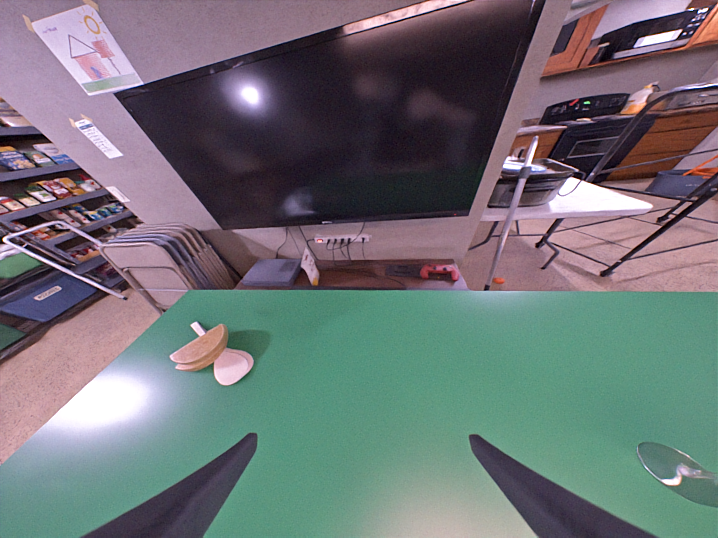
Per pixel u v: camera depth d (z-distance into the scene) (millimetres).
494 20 422
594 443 312
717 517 247
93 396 498
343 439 360
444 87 512
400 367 448
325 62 508
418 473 313
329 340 531
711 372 362
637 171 2536
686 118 2114
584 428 327
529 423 342
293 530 286
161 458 376
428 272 1036
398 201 777
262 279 1127
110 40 668
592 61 2118
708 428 308
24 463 401
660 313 462
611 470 288
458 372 422
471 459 317
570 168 965
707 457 285
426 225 1056
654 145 2319
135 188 1148
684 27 1816
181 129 686
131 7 605
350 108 573
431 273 1016
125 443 404
